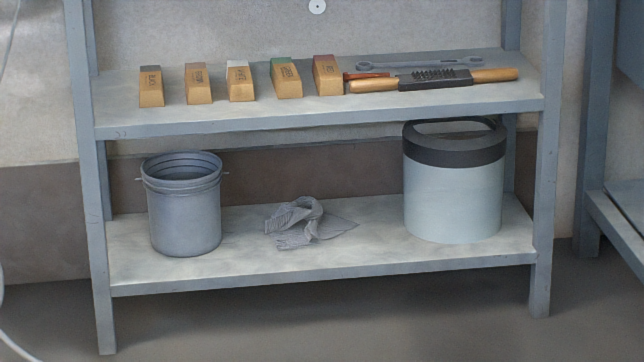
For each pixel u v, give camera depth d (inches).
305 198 109.09
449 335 105.62
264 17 109.49
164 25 108.38
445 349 103.63
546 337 105.00
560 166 118.55
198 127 97.17
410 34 111.79
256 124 97.68
